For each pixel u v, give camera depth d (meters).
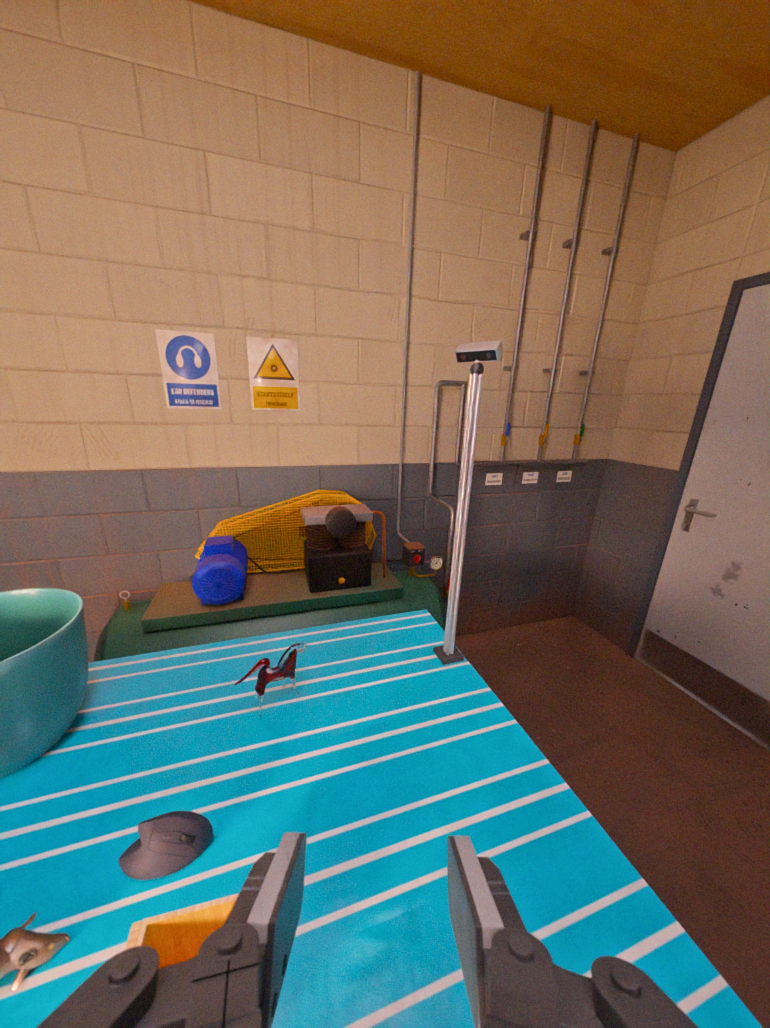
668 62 1.416
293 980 0.407
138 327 1.467
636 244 1.988
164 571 1.788
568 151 1.739
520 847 0.535
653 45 1.352
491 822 0.566
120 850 0.519
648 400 2.119
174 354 1.526
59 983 0.401
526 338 1.968
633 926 0.457
